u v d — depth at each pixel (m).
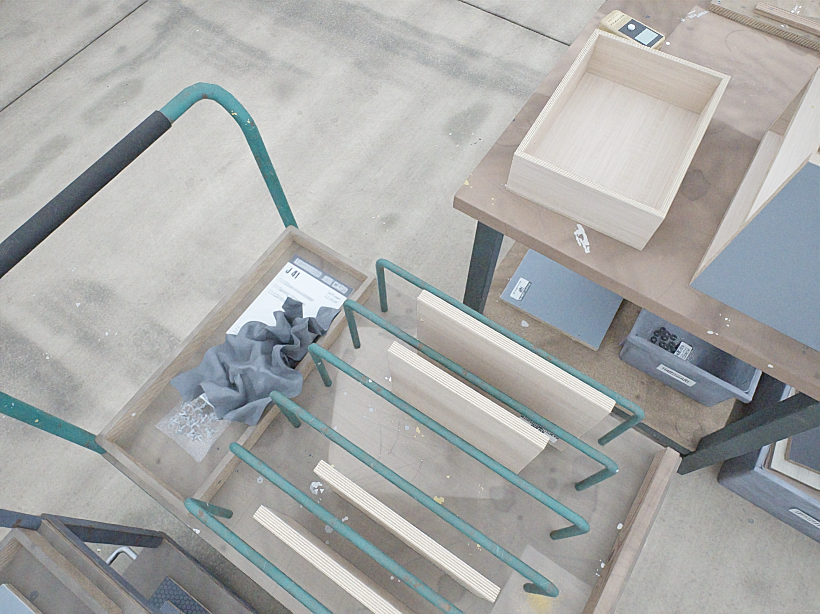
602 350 1.502
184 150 2.083
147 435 0.956
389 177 2.013
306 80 2.240
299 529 0.779
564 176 0.931
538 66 2.258
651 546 1.454
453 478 0.923
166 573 1.287
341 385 0.998
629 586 1.413
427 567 0.864
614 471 0.745
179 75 2.262
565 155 1.066
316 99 2.192
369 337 1.039
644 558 1.441
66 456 1.578
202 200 1.977
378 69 2.263
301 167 2.039
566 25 2.367
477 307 1.444
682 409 1.426
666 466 0.879
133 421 0.967
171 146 2.092
